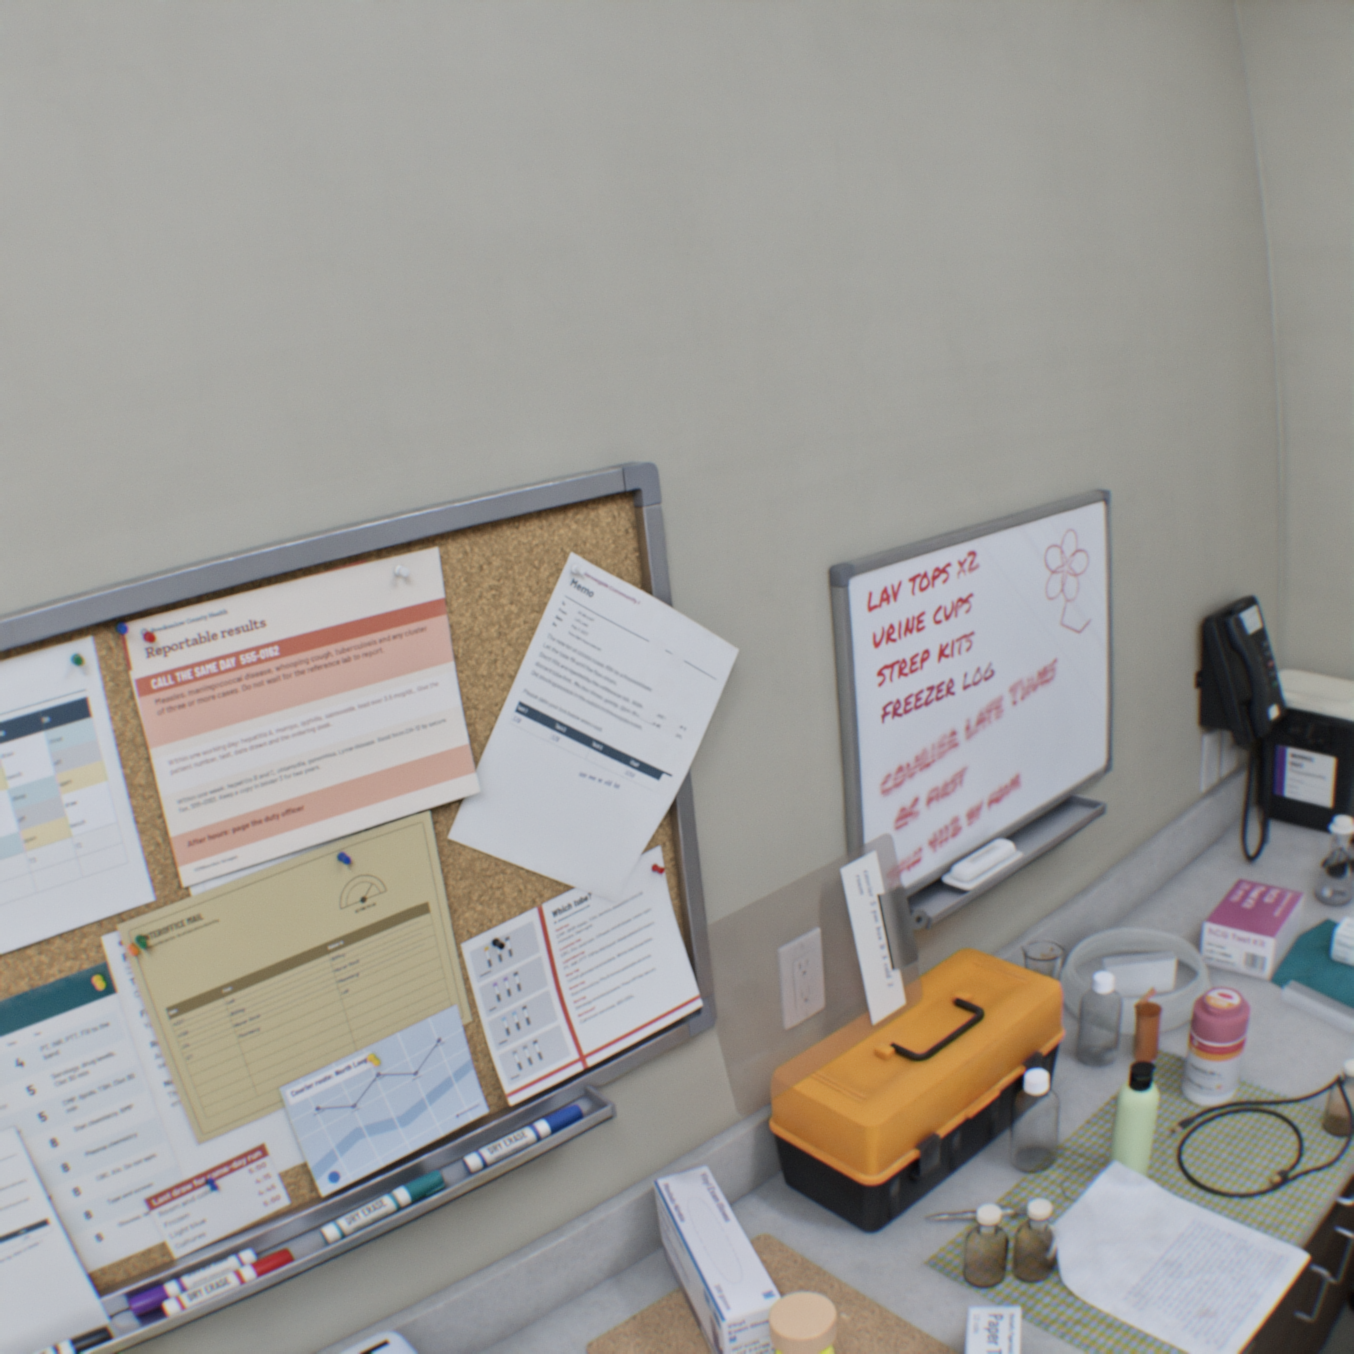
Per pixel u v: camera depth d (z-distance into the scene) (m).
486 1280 1.144
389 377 0.944
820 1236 1.288
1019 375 1.478
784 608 1.272
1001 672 1.524
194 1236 0.930
